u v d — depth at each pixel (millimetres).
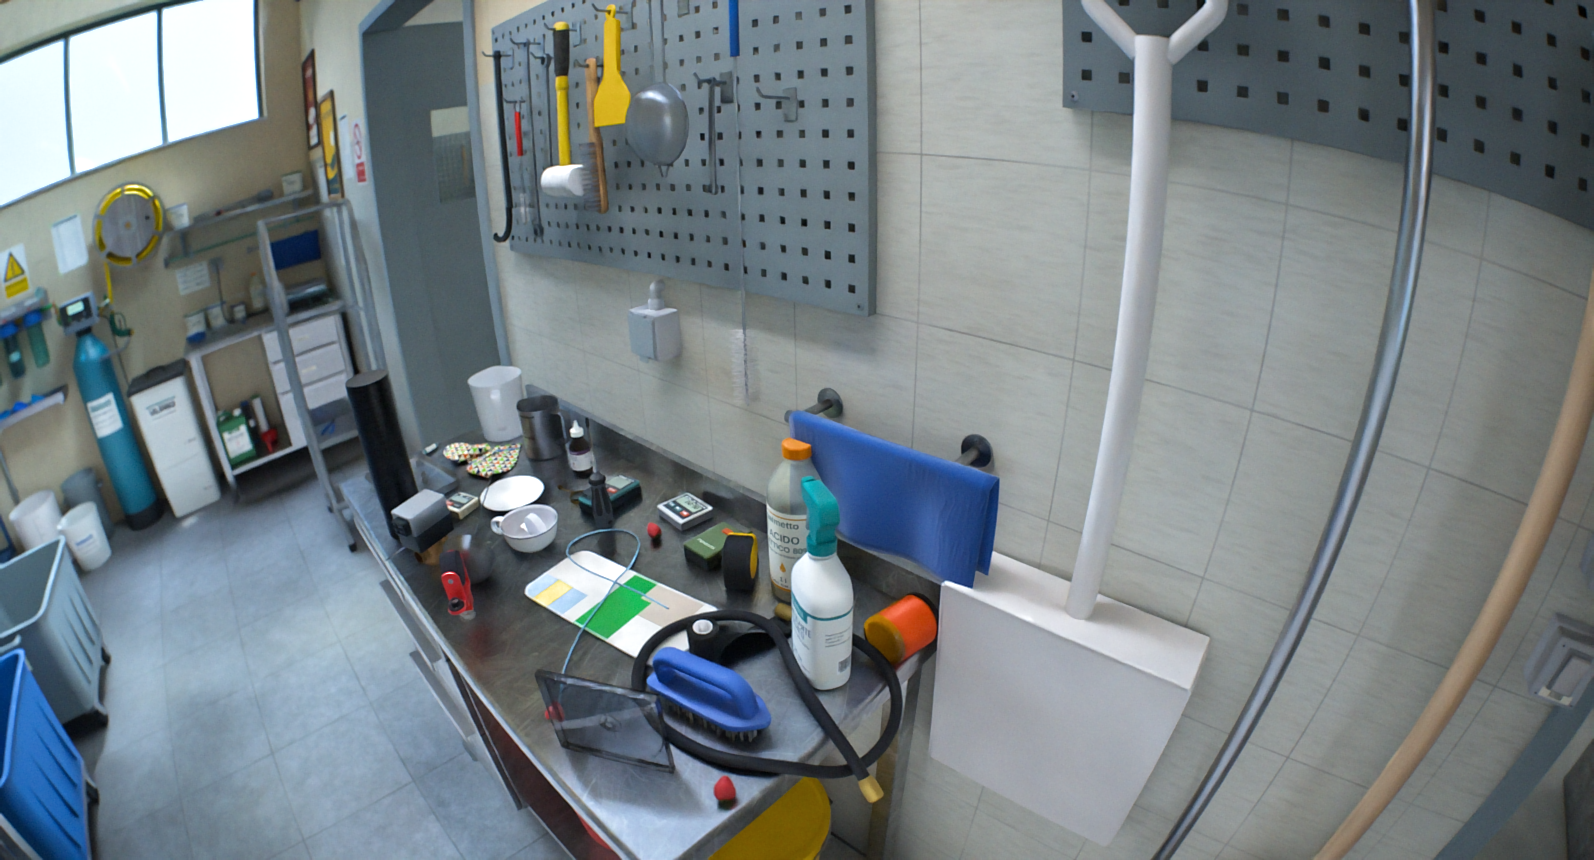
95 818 1081
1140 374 574
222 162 2752
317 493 3032
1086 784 760
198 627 2009
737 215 920
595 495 1109
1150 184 498
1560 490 282
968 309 749
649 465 1306
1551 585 336
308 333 3050
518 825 1473
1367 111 383
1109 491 631
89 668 1434
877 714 1118
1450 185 348
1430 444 426
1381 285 427
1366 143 383
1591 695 285
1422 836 465
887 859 1176
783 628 903
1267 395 540
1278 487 555
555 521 1078
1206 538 628
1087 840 869
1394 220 399
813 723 754
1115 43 508
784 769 680
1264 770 630
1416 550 455
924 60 668
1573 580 315
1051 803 826
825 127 768
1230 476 591
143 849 1072
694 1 829
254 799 1374
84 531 2176
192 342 2622
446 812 1480
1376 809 449
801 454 876
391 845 1352
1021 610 732
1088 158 590
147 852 1069
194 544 2540
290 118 2988
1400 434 448
